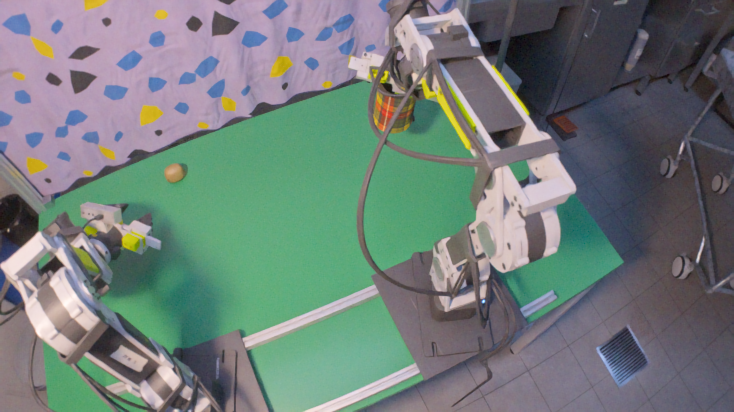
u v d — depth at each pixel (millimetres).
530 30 1550
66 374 727
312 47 1044
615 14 1561
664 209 1889
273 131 1087
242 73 996
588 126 2183
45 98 773
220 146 1061
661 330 1549
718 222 1843
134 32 782
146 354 523
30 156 856
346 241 917
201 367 727
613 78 1980
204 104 1013
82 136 917
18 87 728
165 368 556
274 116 1116
